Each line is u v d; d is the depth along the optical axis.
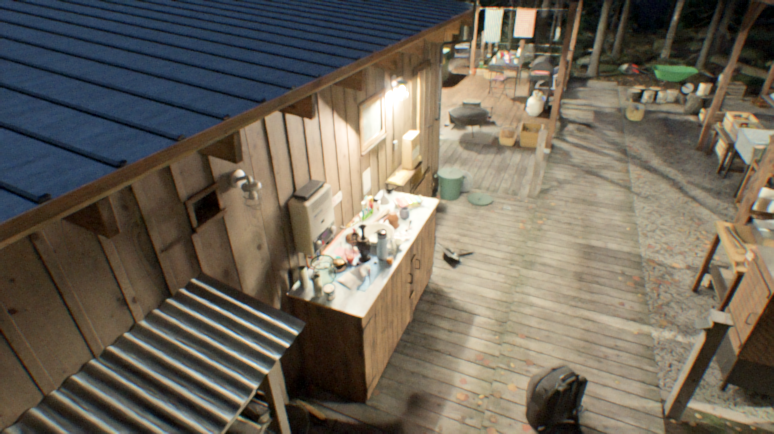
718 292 3.751
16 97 1.659
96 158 1.291
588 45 15.580
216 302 2.021
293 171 2.752
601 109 9.111
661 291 4.215
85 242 1.587
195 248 2.090
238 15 3.397
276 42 2.697
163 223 1.896
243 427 2.163
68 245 1.531
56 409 1.521
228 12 3.470
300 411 2.920
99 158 1.287
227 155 1.766
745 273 3.179
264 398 2.312
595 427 3.028
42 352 1.516
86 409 1.536
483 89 10.759
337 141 3.214
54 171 1.228
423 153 5.304
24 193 1.101
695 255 4.685
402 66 4.154
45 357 1.528
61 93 1.729
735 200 5.576
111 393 1.600
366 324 2.869
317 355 3.195
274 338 1.897
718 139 7.513
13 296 1.398
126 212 1.720
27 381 1.486
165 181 1.865
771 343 2.927
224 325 1.925
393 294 3.314
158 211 1.860
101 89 1.802
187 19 3.118
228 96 1.852
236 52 2.464
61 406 1.524
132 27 2.776
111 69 2.032
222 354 1.796
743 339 3.018
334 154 3.225
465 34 17.584
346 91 3.200
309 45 2.745
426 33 3.551
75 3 3.260
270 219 2.628
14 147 1.327
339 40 2.934
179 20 3.067
